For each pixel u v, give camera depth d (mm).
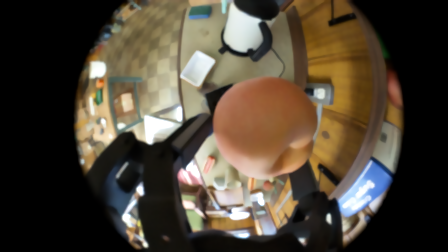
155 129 509
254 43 246
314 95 271
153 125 498
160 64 940
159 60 915
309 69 301
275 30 306
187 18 232
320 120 287
